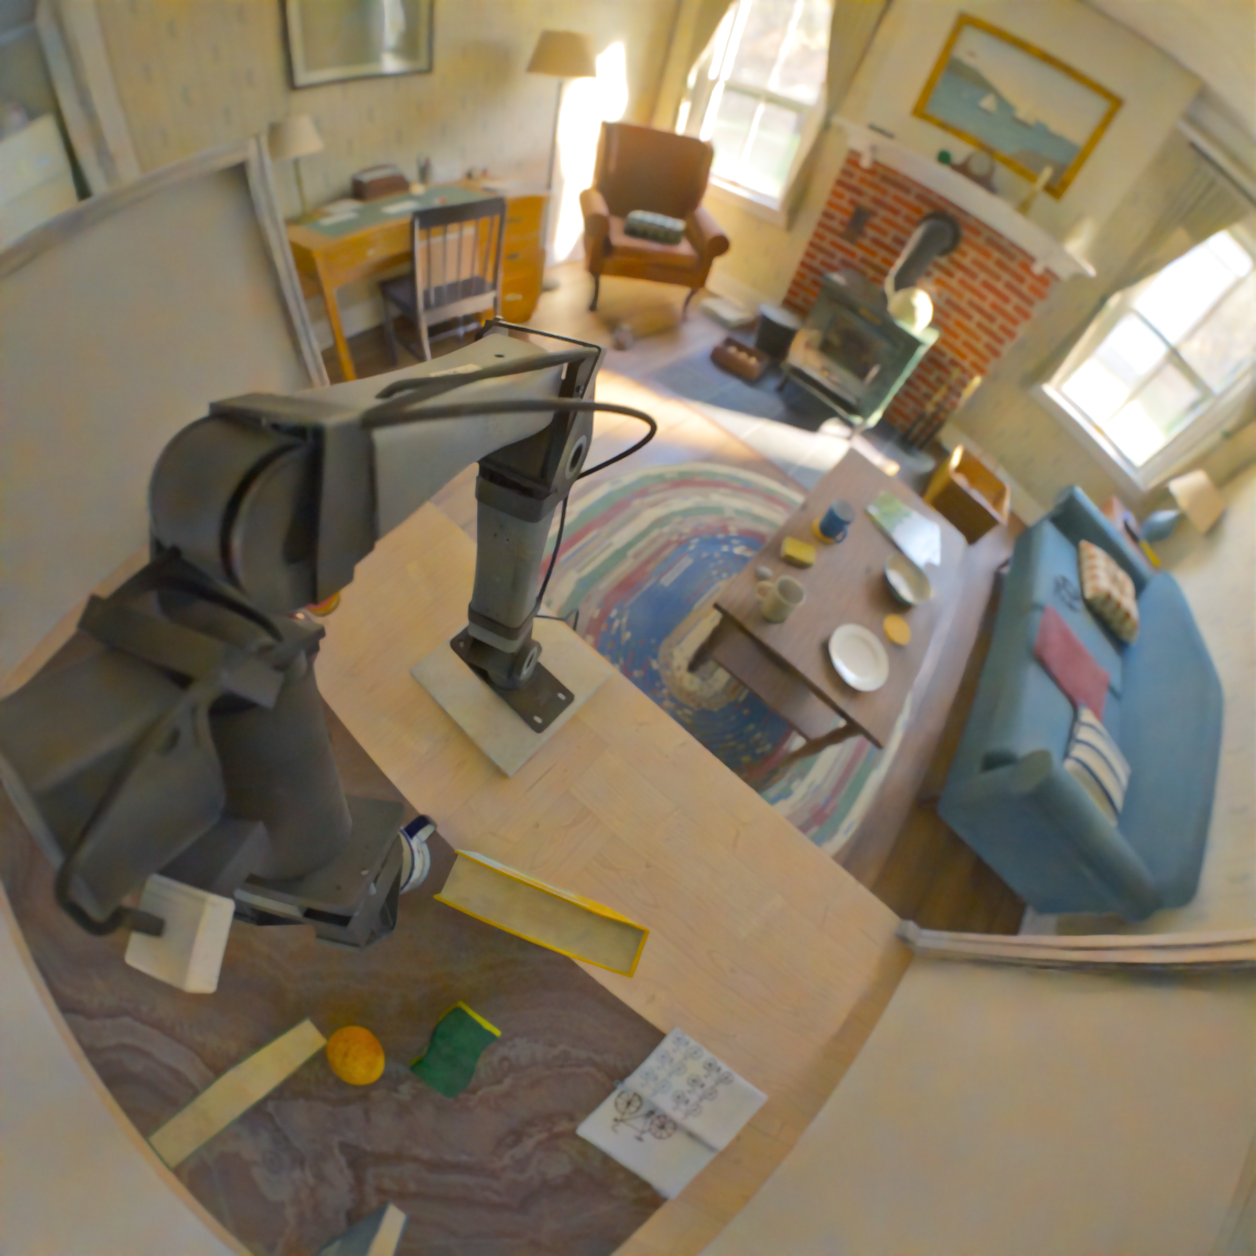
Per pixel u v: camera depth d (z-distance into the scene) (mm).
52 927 350
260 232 450
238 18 512
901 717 1644
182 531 110
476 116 1523
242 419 126
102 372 394
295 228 1267
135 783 95
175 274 394
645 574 1697
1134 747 1219
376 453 145
